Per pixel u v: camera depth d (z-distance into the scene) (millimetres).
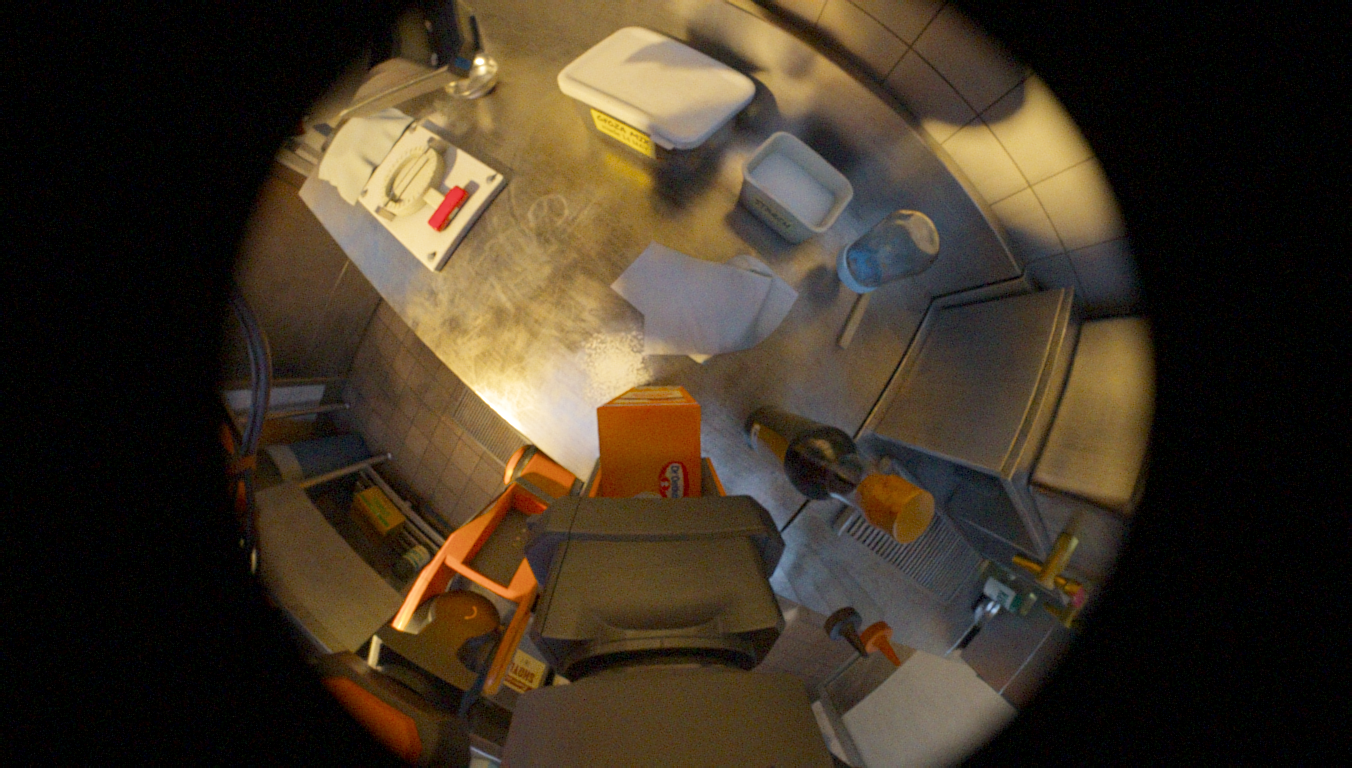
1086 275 149
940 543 371
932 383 304
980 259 240
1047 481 139
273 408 623
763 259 330
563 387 322
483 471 1091
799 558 364
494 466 1095
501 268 305
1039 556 201
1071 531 131
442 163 262
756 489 349
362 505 770
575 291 315
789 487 353
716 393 337
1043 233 166
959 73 119
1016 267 206
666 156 311
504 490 482
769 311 333
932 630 421
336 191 258
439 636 200
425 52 65
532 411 321
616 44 210
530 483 448
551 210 305
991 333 245
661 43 214
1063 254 160
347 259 708
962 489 373
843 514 358
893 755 713
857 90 184
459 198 263
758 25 171
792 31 166
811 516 360
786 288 333
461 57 81
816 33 165
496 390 315
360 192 265
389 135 252
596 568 82
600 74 214
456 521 1093
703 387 335
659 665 51
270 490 432
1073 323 155
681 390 259
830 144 267
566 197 305
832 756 105
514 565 355
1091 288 151
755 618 67
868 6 116
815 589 372
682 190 316
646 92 220
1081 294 166
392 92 78
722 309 304
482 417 1076
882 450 363
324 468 744
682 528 101
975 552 384
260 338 62
